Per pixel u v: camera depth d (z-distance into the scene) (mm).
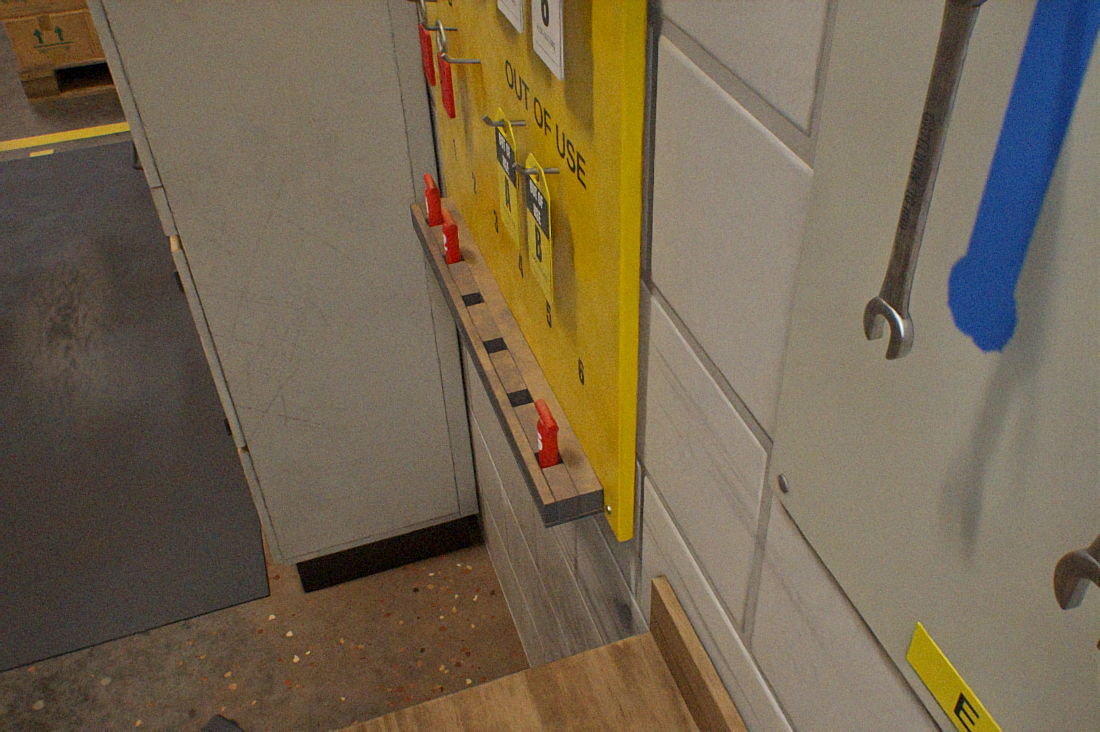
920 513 475
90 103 4106
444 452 2022
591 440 998
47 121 3989
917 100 406
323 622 2081
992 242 382
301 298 1699
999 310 387
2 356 2816
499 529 1958
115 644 2062
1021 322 378
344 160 1573
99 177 3607
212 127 1477
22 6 3909
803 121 517
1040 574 402
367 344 1800
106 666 2023
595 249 835
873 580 534
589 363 937
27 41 3985
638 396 891
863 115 444
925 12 390
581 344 949
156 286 3057
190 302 1642
